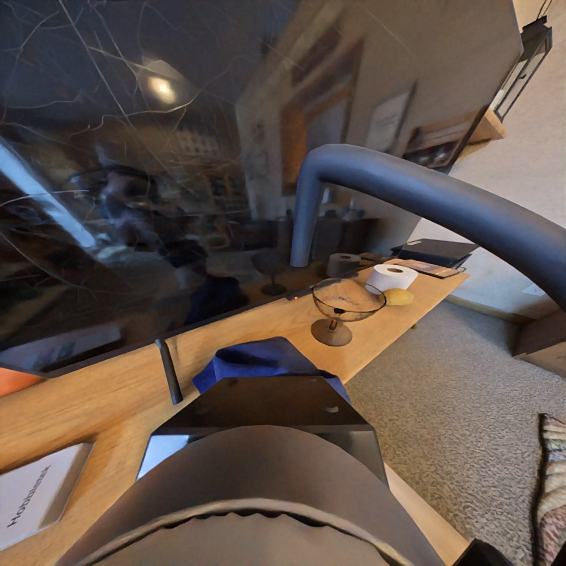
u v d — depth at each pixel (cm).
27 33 8.1
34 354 16.9
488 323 96.5
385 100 20.2
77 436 18.3
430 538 14.8
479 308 106.1
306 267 33.4
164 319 22.7
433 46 19.3
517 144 71.7
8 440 18.1
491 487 40.8
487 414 55.0
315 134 18.3
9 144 9.5
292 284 34.5
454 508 38.1
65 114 9.9
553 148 65.9
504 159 75.8
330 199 25.5
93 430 18.8
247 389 8.4
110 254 15.1
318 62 14.6
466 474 42.9
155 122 11.8
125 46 9.6
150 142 12.3
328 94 16.6
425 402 58.7
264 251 24.8
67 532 12.8
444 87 23.9
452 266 72.3
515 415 54.6
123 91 10.4
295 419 5.4
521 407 56.7
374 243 43.4
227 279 24.3
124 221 14.2
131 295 18.4
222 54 11.6
